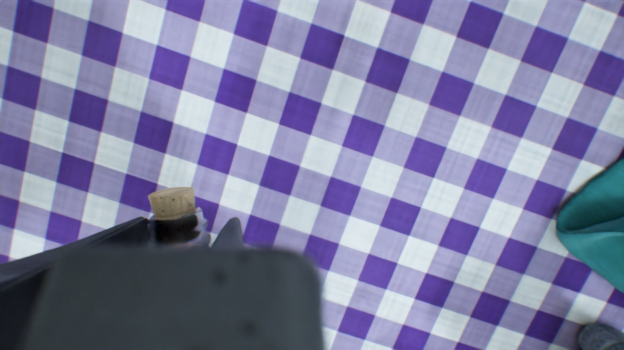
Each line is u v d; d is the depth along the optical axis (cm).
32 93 20.0
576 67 19.4
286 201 21.1
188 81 19.8
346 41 19.2
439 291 22.2
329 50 19.3
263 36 19.2
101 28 19.2
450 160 20.5
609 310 22.4
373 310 22.5
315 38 19.2
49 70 19.7
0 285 7.5
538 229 21.3
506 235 21.4
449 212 21.2
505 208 21.1
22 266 8.6
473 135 20.2
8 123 20.3
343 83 19.7
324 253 21.8
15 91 20.0
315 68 19.5
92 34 19.3
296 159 20.6
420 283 22.1
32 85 19.9
